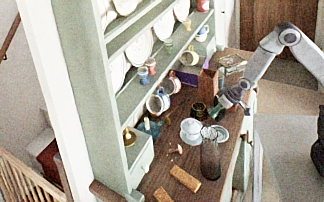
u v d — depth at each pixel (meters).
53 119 0.920
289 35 0.849
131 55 1.187
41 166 1.875
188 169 1.063
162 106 1.118
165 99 1.159
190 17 1.696
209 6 1.793
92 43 0.787
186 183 0.996
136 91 1.074
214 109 1.052
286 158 1.064
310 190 0.939
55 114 0.898
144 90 1.073
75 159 0.988
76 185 1.004
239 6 3.138
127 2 1.159
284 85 2.655
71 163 0.971
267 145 1.131
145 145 1.065
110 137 0.907
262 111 2.382
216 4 2.520
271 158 1.073
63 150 0.960
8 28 1.744
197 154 1.120
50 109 0.907
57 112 0.897
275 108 2.392
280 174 1.007
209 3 1.785
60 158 1.014
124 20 1.078
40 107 1.998
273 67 2.952
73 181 1.003
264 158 1.958
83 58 0.840
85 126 0.981
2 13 1.702
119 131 0.884
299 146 1.104
